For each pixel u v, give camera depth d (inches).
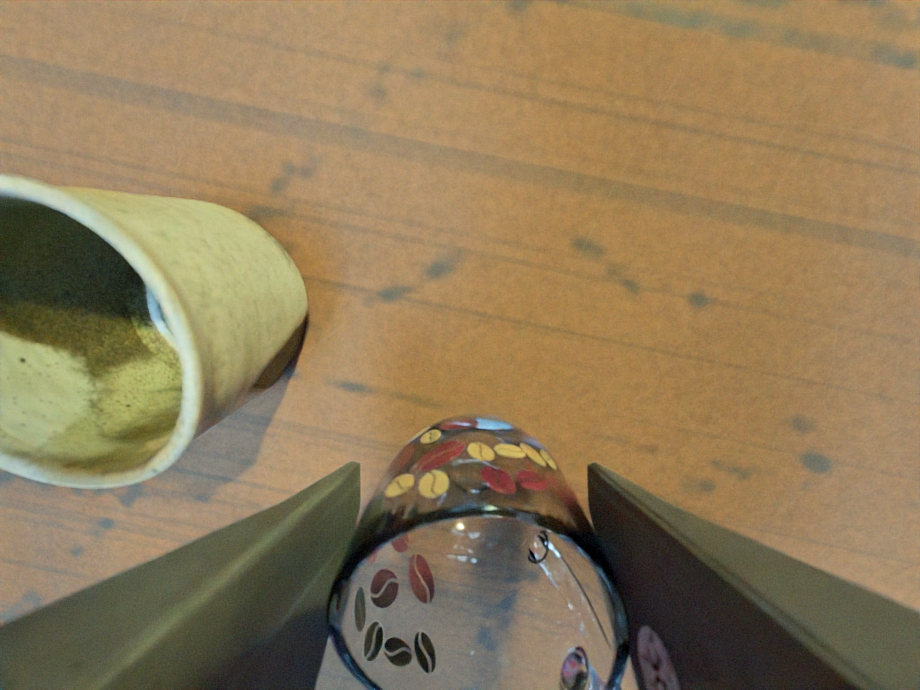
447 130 4.11
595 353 4.66
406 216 4.38
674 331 4.52
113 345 4.33
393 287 4.60
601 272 4.40
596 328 4.57
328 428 5.18
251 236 3.85
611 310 4.50
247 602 2.07
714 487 5.03
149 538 5.89
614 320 4.53
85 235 3.69
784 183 4.04
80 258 3.85
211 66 4.10
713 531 2.30
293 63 4.04
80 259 3.86
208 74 4.12
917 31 3.63
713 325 4.47
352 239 4.48
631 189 4.15
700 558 2.05
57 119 4.35
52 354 3.73
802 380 4.58
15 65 4.23
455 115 4.07
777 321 4.41
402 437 5.14
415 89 4.03
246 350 3.32
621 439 4.93
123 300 4.46
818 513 5.03
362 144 4.20
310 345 4.87
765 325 4.43
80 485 2.99
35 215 3.04
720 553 2.06
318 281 4.65
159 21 4.02
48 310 3.74
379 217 4.40
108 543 5.97
